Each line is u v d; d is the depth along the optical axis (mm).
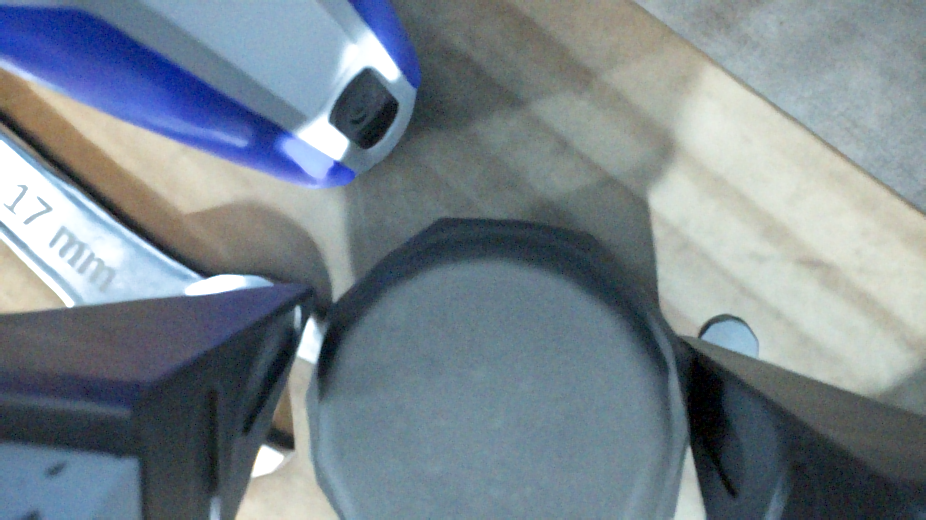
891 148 878
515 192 133
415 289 94
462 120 135
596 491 89
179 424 60
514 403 91
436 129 136
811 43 898
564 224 132
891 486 57
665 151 130
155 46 63
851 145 884
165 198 143
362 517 93
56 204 140
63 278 139
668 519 96
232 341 73
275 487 137
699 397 100
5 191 141
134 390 54
